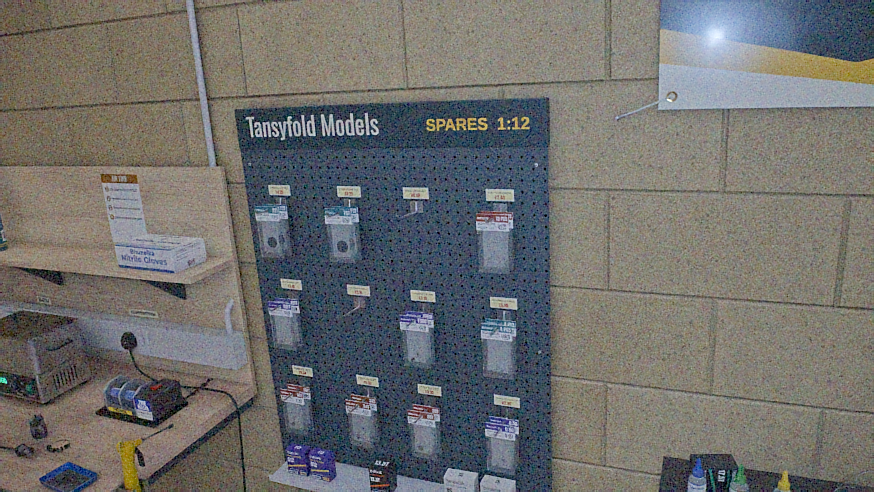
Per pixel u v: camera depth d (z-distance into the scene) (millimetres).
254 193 1692
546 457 1574
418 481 1734
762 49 1183
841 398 1302
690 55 1232
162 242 1737
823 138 1191
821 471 1357
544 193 1397
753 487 1270
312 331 1743
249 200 1704
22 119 1995
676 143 1293
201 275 1678
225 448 2044
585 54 1313
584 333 1478
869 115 1152
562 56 1331
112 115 1844
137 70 1764
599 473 1561
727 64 1212
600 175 1368
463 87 1433
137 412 1707
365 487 1722
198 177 1756
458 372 1603
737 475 1193
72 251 1964
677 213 1329
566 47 1323
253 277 1806
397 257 1580
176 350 1902
